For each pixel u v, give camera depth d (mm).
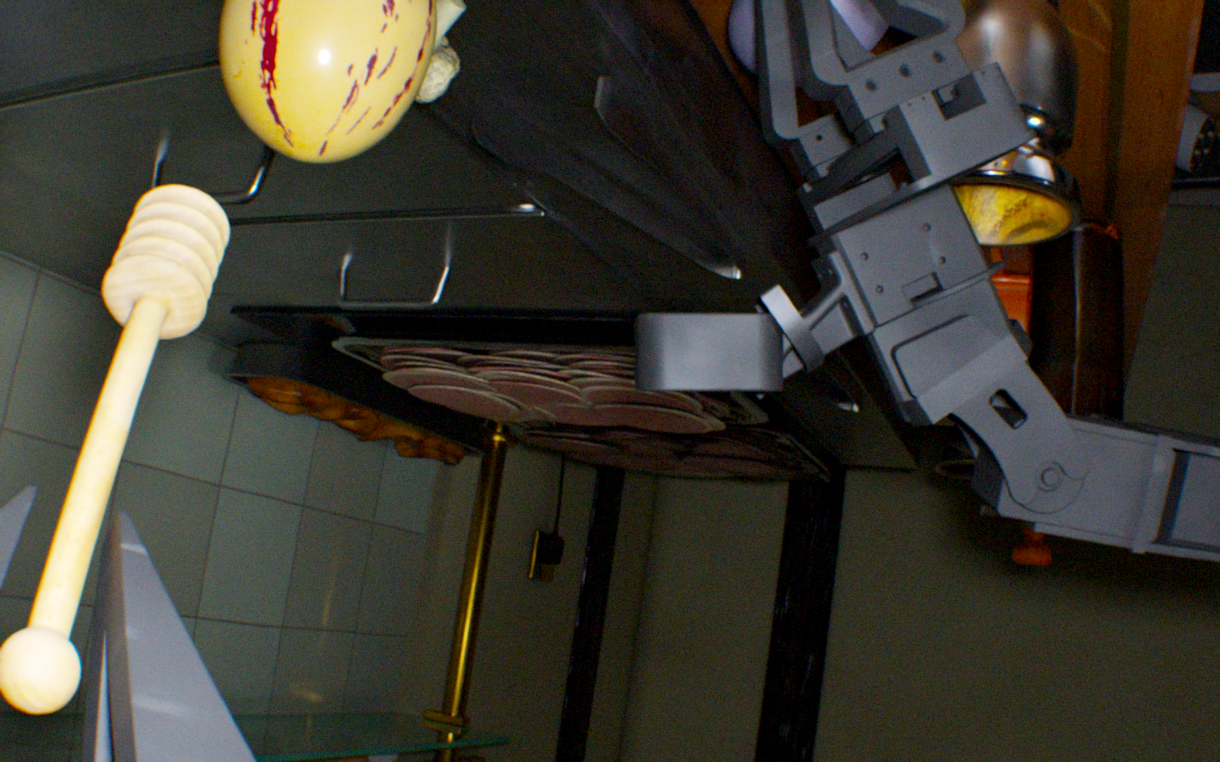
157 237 191
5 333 886
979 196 477
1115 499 340
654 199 575
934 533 2150
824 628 2177
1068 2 453
